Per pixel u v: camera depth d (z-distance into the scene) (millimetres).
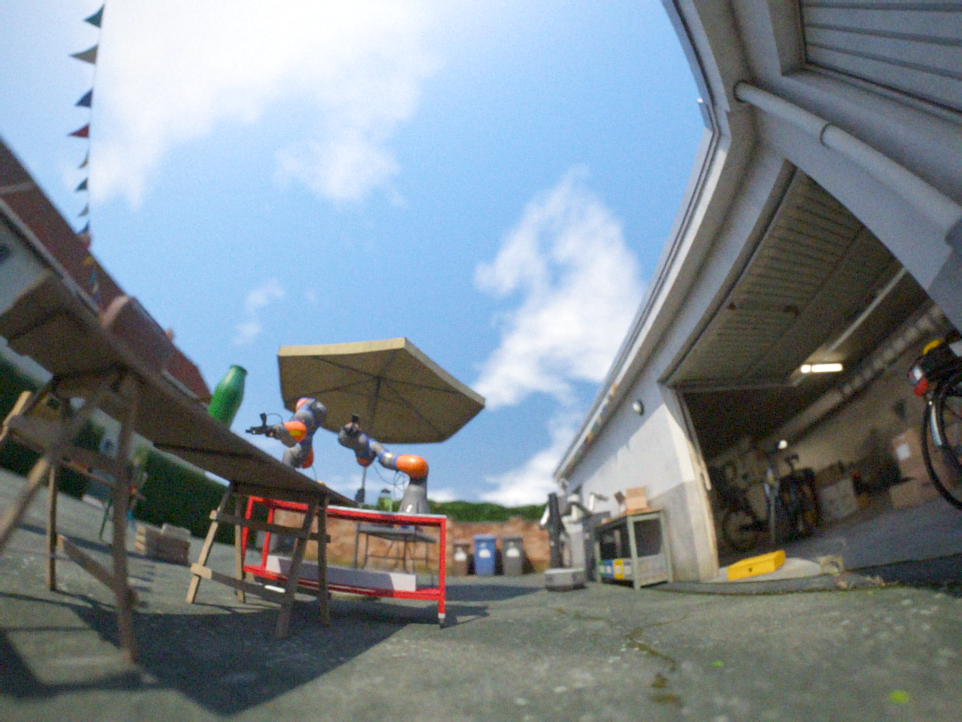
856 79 380
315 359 3040
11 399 1562
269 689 469
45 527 712
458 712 533
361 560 7732
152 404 641
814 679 250
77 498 2536
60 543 389
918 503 899
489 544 7171
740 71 870
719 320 2257
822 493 2698
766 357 2620
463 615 1963
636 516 2826
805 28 421
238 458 944
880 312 2084
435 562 7690
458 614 2001
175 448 966
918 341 2405
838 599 521
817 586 761
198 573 1022
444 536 1847
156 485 4455
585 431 5249
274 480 1283
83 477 2717
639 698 492
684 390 3089
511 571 6828
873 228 639
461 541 7406
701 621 995
